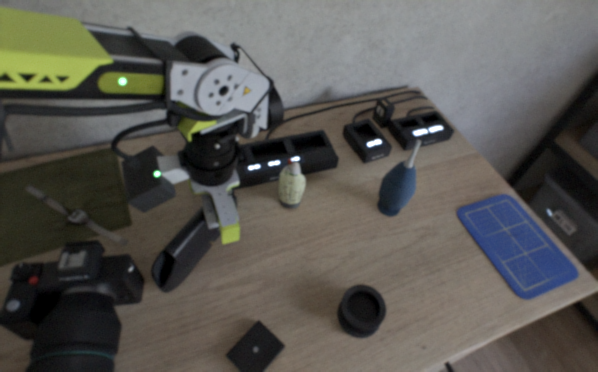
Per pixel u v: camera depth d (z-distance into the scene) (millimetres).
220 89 366
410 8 723
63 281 423
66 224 561
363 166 696
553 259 595
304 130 747
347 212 623
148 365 448
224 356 462
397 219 623
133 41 304
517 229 628
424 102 844
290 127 749
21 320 408
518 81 1067
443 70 904
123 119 672
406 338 496
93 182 616
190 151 412
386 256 575
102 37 286
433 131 735
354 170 687
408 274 558
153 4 543
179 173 433
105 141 693
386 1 690
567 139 1362
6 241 534
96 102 627
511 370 1311
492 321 522
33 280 423
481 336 507
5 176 608
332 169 684
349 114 792
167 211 593
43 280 426
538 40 955
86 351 384
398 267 565
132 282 458
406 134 723
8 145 229
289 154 661
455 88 978
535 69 1053
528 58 999
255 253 558
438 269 568
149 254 542
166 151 676
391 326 505
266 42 661
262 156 679
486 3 789
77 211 563
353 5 670
